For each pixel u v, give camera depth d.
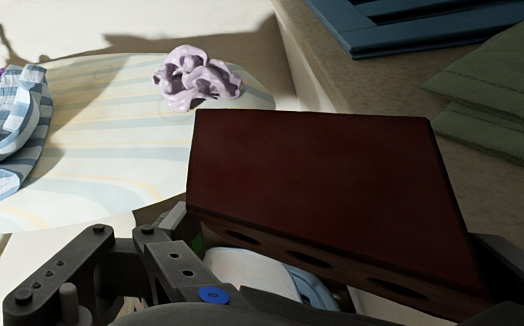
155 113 0.337
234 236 0.130
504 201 0.140
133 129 0.330
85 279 0.091
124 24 0.608
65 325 0.077
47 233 0.691
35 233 0.707
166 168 0.270
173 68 0.386
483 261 0.083
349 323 0.060
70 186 0.302
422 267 0.078
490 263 0.079
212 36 0.542
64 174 0.319
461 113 0.175
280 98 0.542
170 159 0.275
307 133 0.112
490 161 0.155
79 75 0.514
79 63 0.561
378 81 0.224
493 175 0.150
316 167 0.104
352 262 0.089
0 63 0.833
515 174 0.146
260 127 0.124
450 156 0.164
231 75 0.309
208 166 0.128
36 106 0.395
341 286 0.684
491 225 0.135
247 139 0.124
